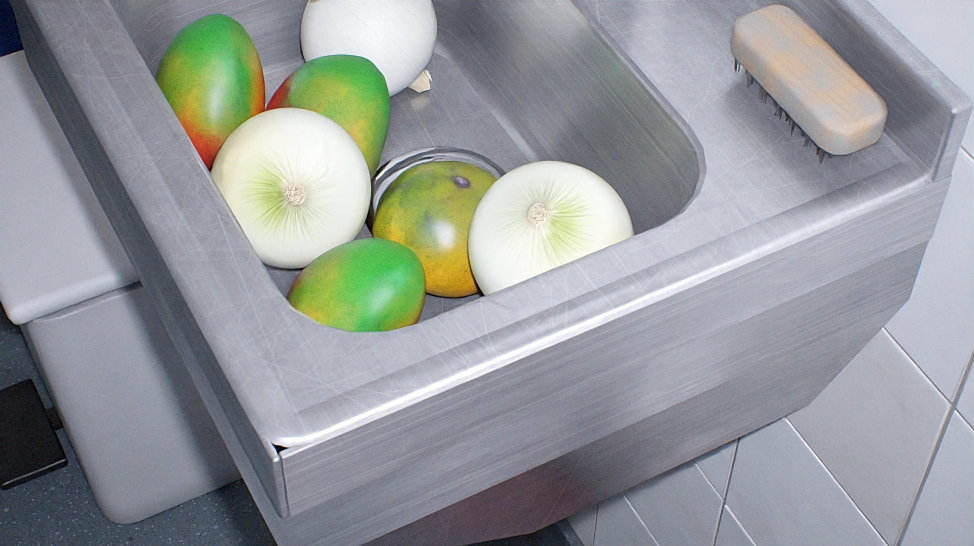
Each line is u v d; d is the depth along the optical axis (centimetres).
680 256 75.0
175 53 90.7
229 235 75.4
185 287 73.3
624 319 73.3
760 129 80.7
